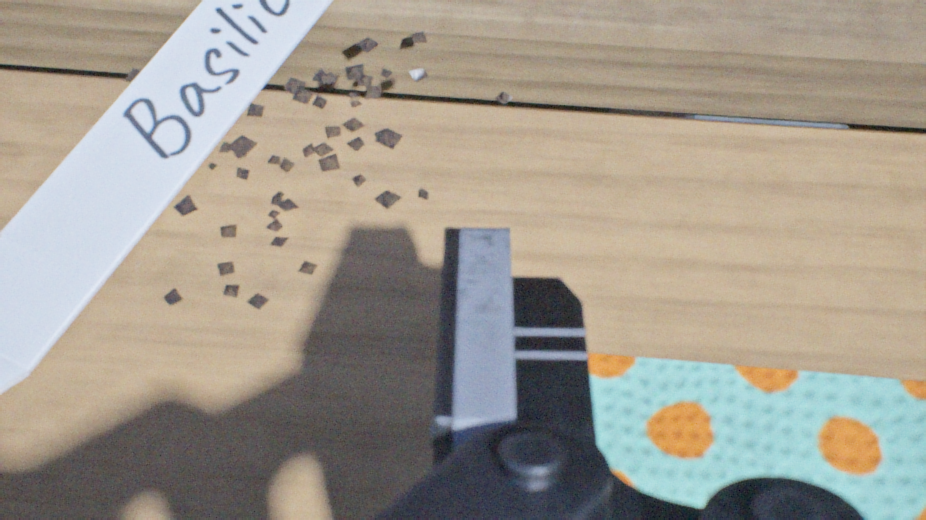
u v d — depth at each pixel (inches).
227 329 7.32
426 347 7.25
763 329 7.28
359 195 7.73
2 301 7.36
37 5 8.54
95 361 7.24
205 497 6.86
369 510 6.82
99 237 7.53
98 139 7.85
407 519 4.28
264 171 7.81
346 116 8.00
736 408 7.02
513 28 8.35
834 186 7.71
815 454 6.90
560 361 5.37
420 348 7.25
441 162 7.83
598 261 7.50
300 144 7.90
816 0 8.36
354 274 7.48
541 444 4.50
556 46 8.38
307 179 7.78
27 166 7.85
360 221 7.64
